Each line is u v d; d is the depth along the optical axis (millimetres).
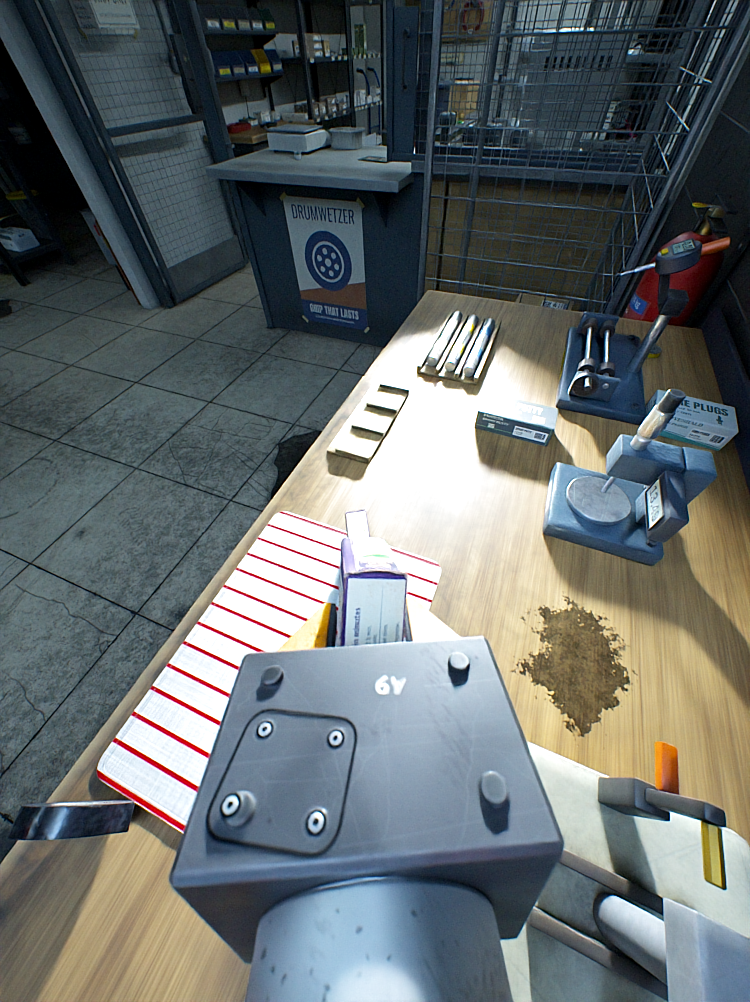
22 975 272
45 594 1431
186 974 271
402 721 91
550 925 210
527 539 502
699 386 714
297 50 3407
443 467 590
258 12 2869
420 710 93
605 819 247
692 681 388
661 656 404
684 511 369
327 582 464
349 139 2075
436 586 458
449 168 1643
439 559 485
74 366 2475
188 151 2699
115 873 305
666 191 892
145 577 1469
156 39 2474
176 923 287
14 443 1991
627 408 641
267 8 3176
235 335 2695
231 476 1807
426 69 1478
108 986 268
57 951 279
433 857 69
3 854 967
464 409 682
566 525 482
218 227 3346
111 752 356
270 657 110
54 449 1954
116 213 2548
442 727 89
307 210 2054
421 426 654
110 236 2594
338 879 70
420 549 495
